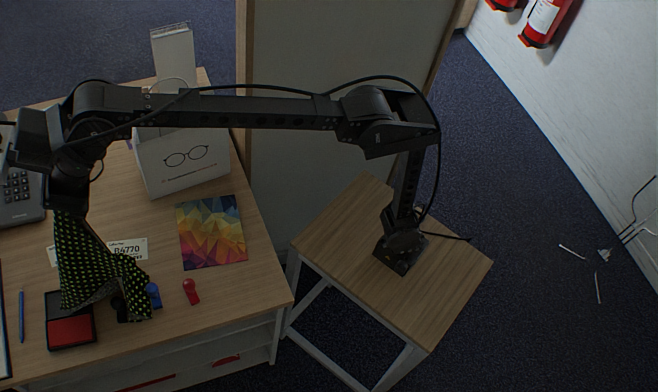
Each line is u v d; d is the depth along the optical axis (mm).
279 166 1440
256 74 1104
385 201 1309
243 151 1322
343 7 1031
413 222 1035
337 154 1501
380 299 1156
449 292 1183
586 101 2262
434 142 769
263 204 1581
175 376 1630
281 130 1306
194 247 1183
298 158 1442
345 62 1178
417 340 1109
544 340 1933
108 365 1226
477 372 1836
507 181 2372
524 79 2628
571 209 2324
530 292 2050
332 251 1212
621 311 2040
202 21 2785
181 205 1242
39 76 2433
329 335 1864
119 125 604
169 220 1219
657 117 1913
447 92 2670
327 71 1182
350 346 1848
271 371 1766
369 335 1880
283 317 1625
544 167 2453
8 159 637
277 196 1573
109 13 2759
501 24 2668
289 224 1759
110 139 604
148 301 1080
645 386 1855
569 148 2440
